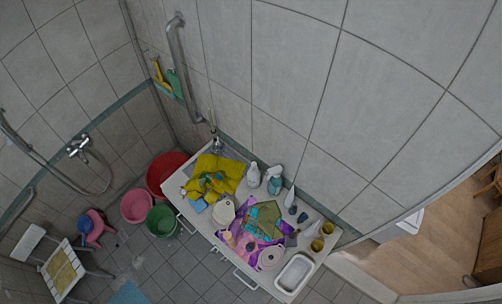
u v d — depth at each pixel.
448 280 1.317
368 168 0.609
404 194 0.558
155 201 1.815
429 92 0.342
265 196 1.061
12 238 0.874
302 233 0.958
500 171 1.481
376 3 0.308
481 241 1.447
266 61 0.618
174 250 1.586
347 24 0.380
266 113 0.795
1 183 0.731
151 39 1.040
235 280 1.477
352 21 0.368
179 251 1.584
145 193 1.766
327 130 0.636
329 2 0.371
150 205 1.691
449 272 1.361
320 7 0.393
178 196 1.049
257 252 0.907
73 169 1.256
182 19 0.727
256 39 0.582
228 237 0.714
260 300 1.391
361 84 0.455
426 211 1.747
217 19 0.622
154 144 1.886
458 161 0.365
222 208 0.903
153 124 1.747
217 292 1.417
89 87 1.089
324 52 0.468
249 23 0.554
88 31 0.882
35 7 0.536
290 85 0.619
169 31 0.733
